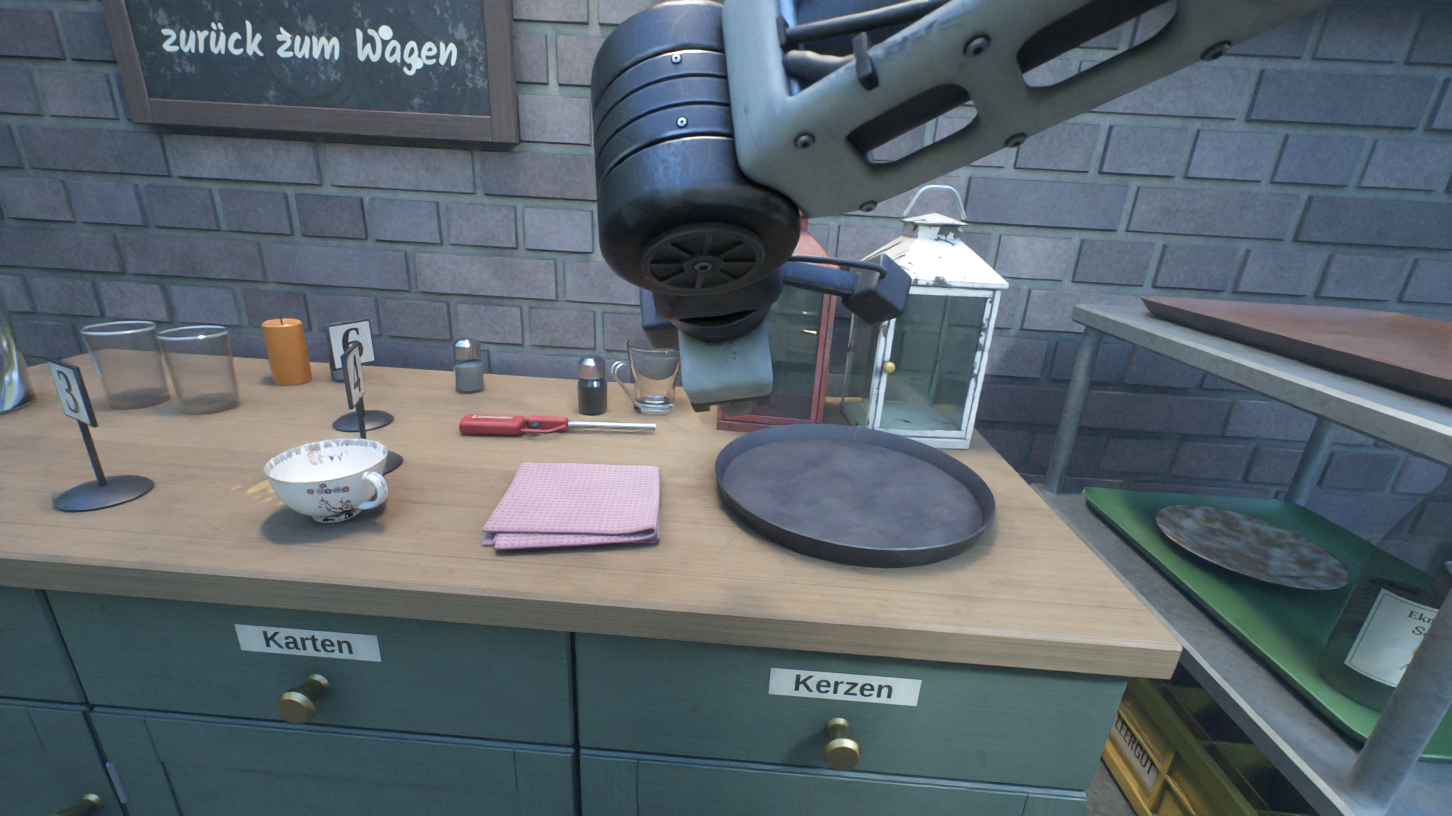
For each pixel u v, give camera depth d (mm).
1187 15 137
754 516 562
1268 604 678
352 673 542
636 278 223
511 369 1041
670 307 263
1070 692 507
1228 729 851
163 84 896
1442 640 405
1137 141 869
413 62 868
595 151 208
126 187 968
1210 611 650
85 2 887
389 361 1047
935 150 181
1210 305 800
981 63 143
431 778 578
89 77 918
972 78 148
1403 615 509
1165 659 461
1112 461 1040
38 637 548
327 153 936
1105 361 981
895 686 514
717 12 194
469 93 878
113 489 573
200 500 579
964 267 732
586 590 482
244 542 518
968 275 727
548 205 950
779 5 170
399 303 1009
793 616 468
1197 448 1023
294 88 888
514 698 542
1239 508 891
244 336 1047
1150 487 1050
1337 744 504
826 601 485
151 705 569
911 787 549
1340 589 714
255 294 1020
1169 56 148
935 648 469
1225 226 904
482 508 593
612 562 520
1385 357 591
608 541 534
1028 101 160
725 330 288
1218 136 863
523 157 921
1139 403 1000
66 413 560
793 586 501
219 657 544
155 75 892
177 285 1023
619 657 520
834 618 468
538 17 858
